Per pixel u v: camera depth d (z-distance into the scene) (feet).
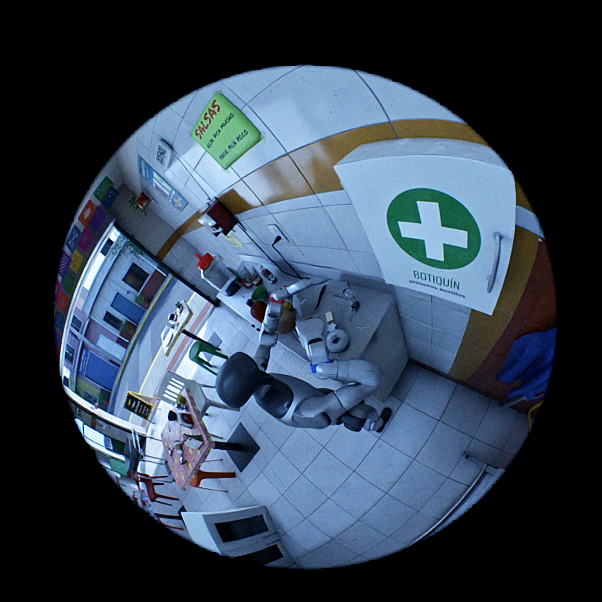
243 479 5.080
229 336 9.461
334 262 2.809
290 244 3.106
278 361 7.003
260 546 2.536
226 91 0.745
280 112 0.951
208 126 1.272
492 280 0.702
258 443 5.631
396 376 4.082
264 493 4.495
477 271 0.870
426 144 0.598
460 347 2.434
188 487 5.805
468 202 0.589
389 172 0.752
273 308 2.409
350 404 1.589
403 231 1.058
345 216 1.814
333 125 0.925
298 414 1.620
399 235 1.110
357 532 2.705
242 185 2.214
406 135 0.727
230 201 2.801
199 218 3.293
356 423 2.553
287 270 4.067
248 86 0.688
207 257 4.124
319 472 4.258
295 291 2.449
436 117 0.465
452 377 3.630
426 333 2.852
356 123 0.830
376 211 1.055
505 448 1.977
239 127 1.221
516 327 1.240
